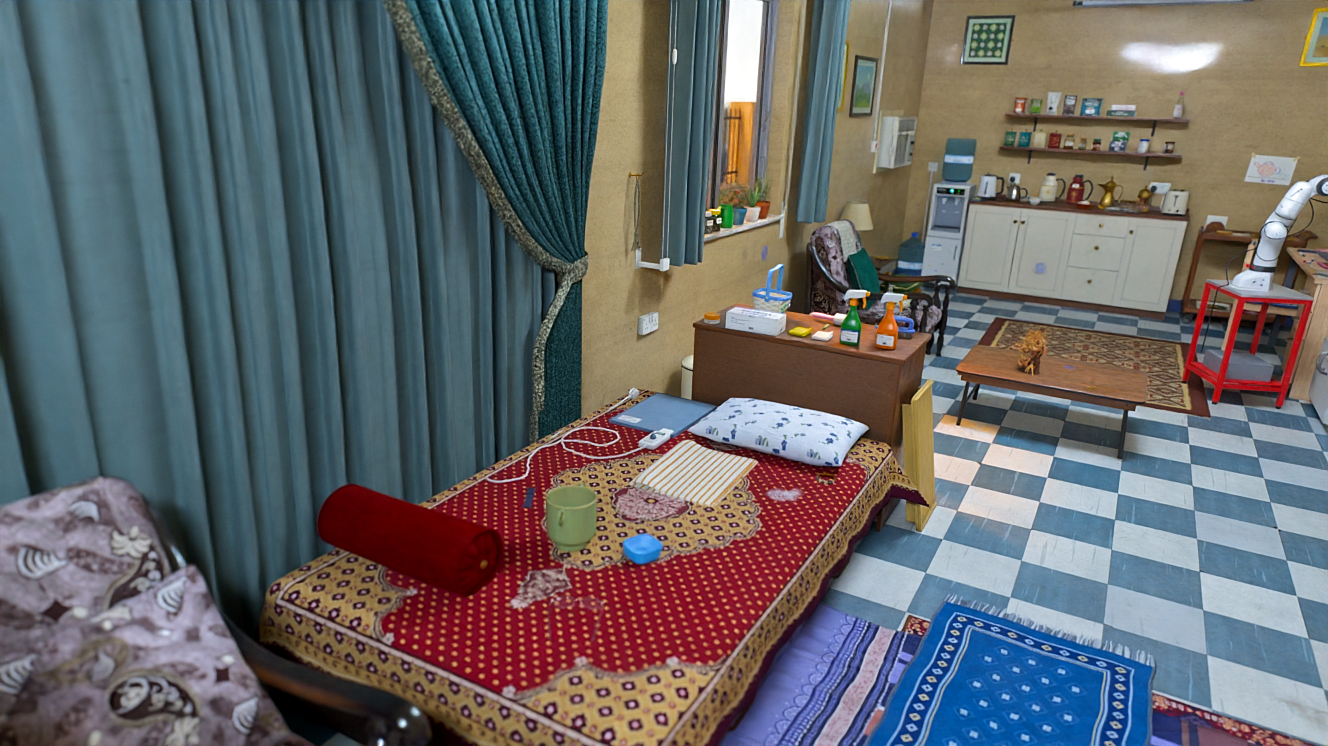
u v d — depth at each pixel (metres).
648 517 2.675
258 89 2.057
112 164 1.834
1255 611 3.068
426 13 2.351
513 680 1.924
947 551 3.377
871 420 3.392
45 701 1.502
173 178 1.975
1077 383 4.420
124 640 1.614
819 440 3.068
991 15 7.581
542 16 2.771
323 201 2.335
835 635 2.819
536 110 2.842
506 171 2.778
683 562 2.427
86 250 1.816
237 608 2.354
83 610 1.664
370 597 2.211
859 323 3.402
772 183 5.379
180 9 1.863
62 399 1.818
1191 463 4.316
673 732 1.831
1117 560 3.366
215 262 2.025
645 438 3.221
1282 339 6.728
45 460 1.855
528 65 2.756
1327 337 5.151
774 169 5.348
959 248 7.863
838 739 2.365
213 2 1.942
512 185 2.827
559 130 2.942
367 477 2.611
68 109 1.734
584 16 2.941
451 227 2.754
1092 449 4.441
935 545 3.419
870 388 3.359
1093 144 7.328
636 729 1.791
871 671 2.648
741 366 3.616
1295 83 6.719
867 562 3.273
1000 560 3.328
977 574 3.222
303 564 2.460
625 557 2.440
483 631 2.091
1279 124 6.829
